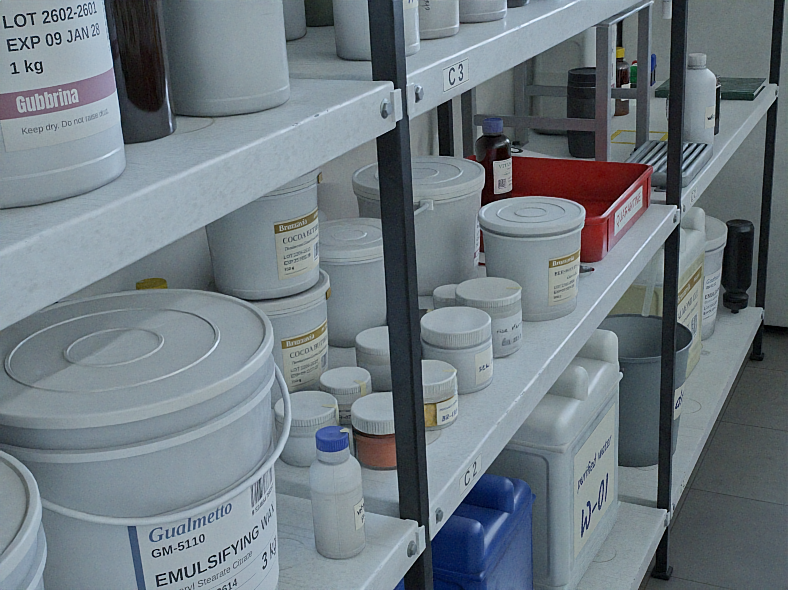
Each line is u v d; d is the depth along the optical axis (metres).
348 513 0.980
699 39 2.989
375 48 0.901
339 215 1.793
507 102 2.407
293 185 1.189
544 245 1.427
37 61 0.595
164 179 0.657
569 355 1.429
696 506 2.393
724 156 2.247
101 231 0.610
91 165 0.632
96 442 0.741
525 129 2.341
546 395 1.811
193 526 0.789
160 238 0.656
